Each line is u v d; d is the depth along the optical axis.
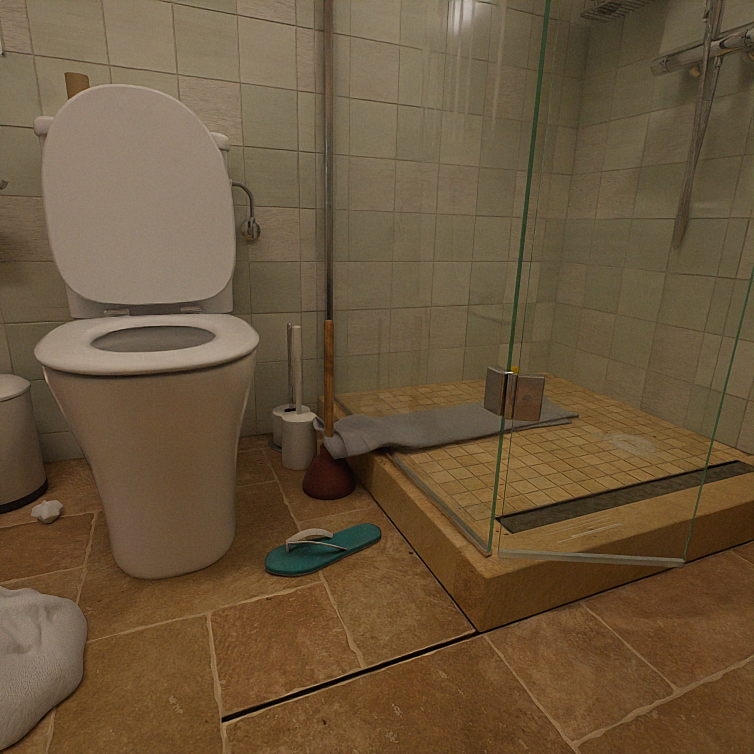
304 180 1.405
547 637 0.812
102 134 1.010
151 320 1.051
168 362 0.734
